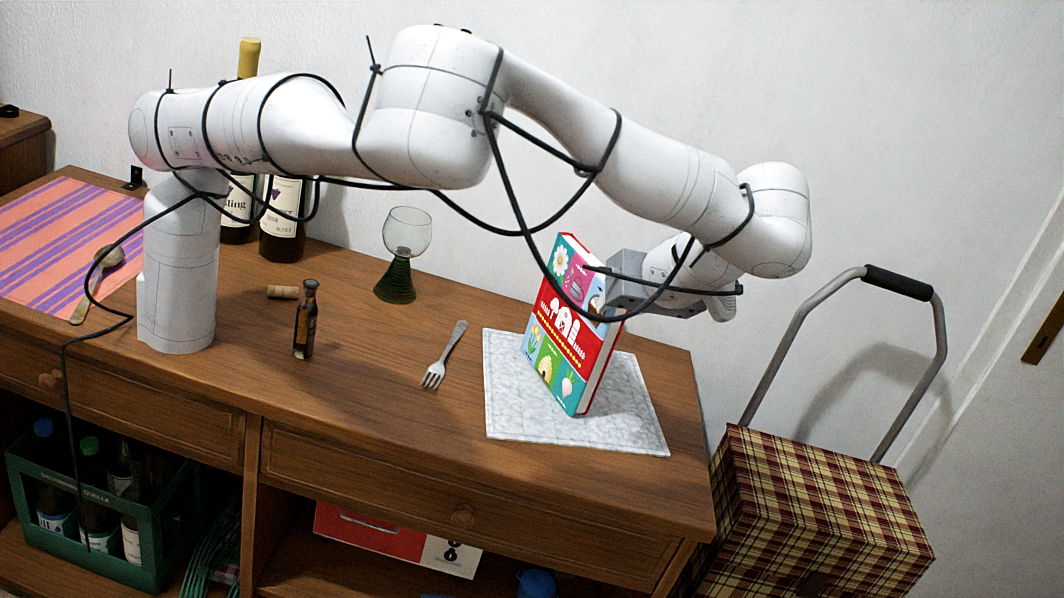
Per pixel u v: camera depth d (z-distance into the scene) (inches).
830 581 40.19
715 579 41.58
